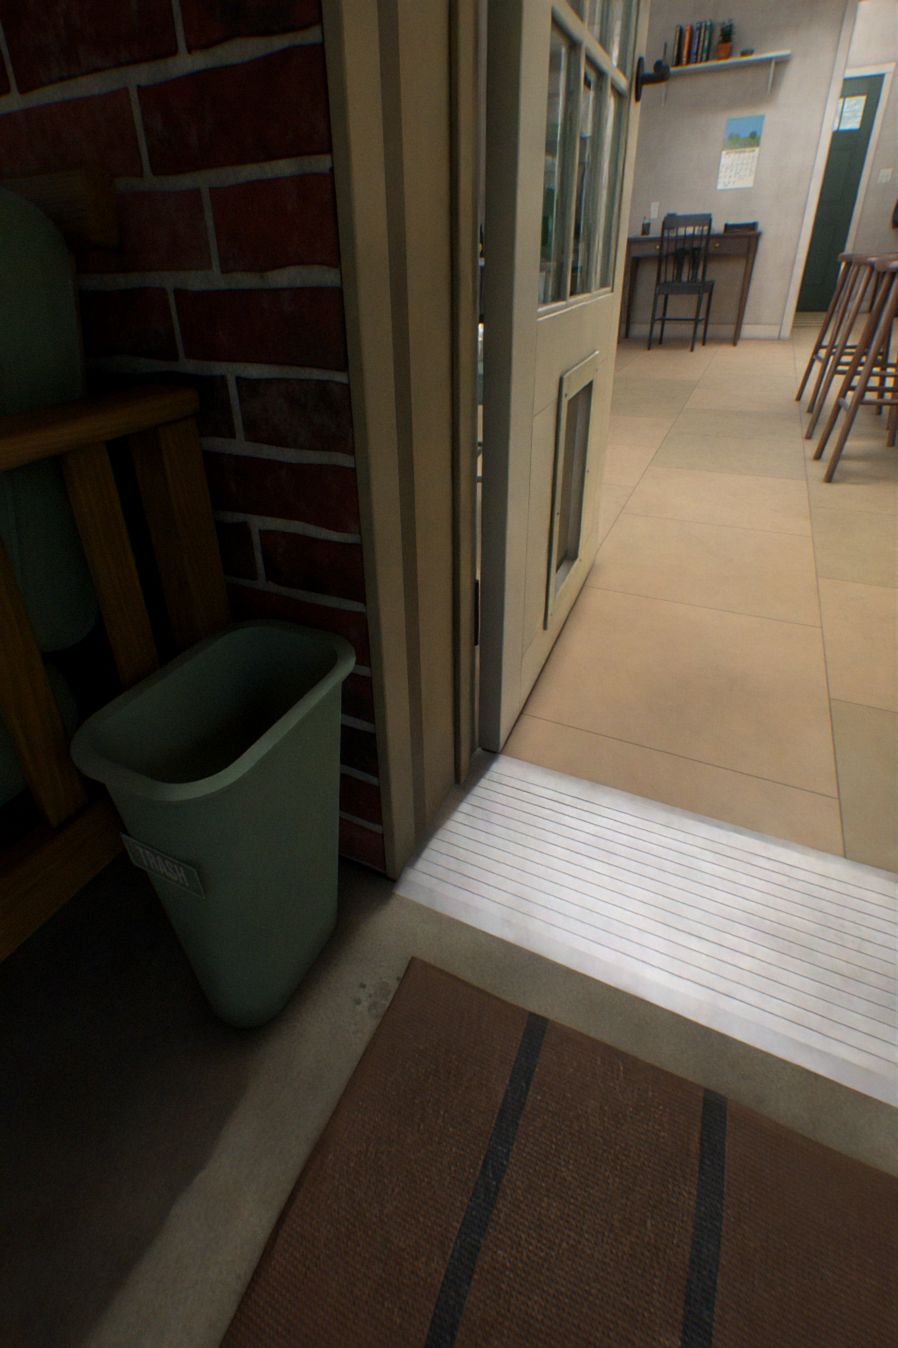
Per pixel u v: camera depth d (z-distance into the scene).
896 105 6.903
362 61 0.538
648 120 5.659
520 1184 0.621
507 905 0.885
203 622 0.749
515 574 1.046
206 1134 0.670
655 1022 0.751
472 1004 0.768
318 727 0.685
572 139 0.995
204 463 0.771
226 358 0.693
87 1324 0.552
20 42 0.650
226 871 0.609
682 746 1.162
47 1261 0.589
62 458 0.588
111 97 0.629
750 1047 0.724
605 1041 0.735
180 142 0.614
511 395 0.875
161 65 0.595
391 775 0.847
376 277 0.613
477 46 0.715
